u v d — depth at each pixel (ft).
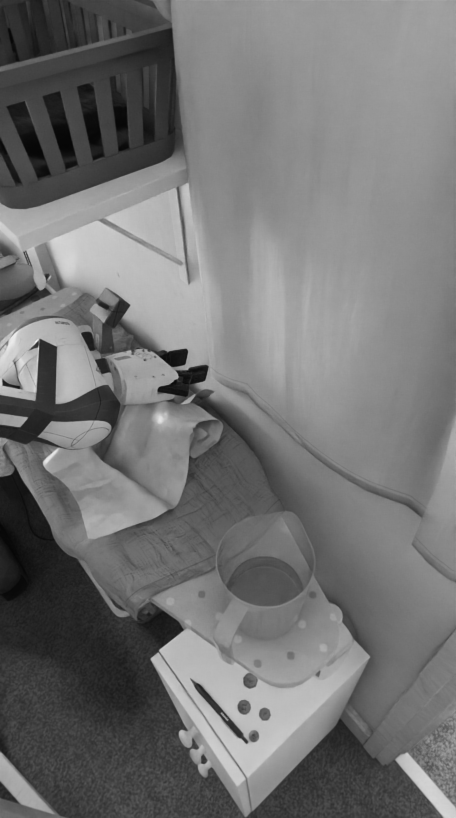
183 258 2.732
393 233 1.316
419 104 1.090
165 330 3.457
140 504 2.693
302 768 4.502
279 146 1.468
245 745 2.947
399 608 2.850
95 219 1.868
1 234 5.300
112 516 2.779
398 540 2.503
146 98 2.284
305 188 1.474
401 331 1.521
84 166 1.843
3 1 2.262
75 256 4.141
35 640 5.276
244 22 1.412
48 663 5.132
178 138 2.143
